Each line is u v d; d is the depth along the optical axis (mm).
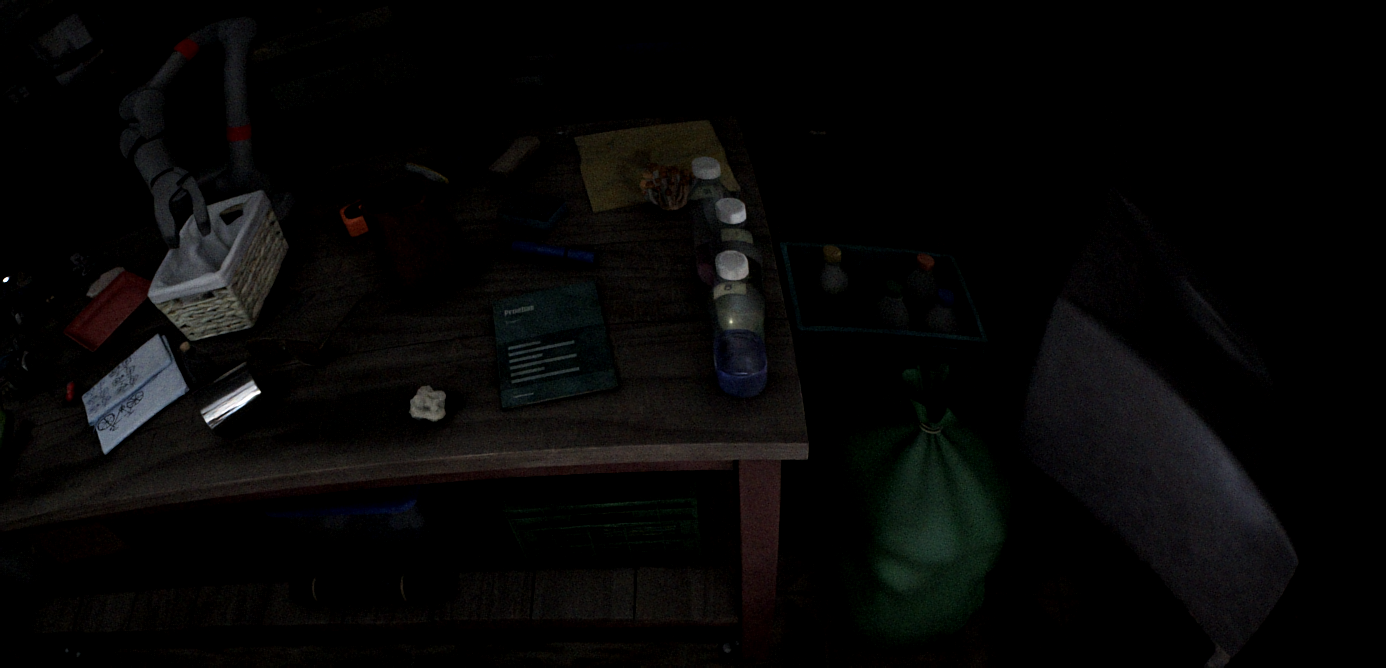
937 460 1115
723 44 2121
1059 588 1440
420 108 2497
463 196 1254
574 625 1586
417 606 1634
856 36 2412
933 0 2063
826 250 1343
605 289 1077
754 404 940
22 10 2851
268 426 1156
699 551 1483
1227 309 771
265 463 1128
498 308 1105
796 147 2147
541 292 1096
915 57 2275
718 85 1991
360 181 1366
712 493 1542
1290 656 1082
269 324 1255
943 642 1493
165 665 2027
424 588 1583
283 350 1216
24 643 2013
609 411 994
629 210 1133
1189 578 995
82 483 1250
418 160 1345
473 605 1599
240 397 1116
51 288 1606
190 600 1815
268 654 1943
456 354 1103
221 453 1165
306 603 1714
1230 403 946
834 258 1336
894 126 2096
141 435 1245
